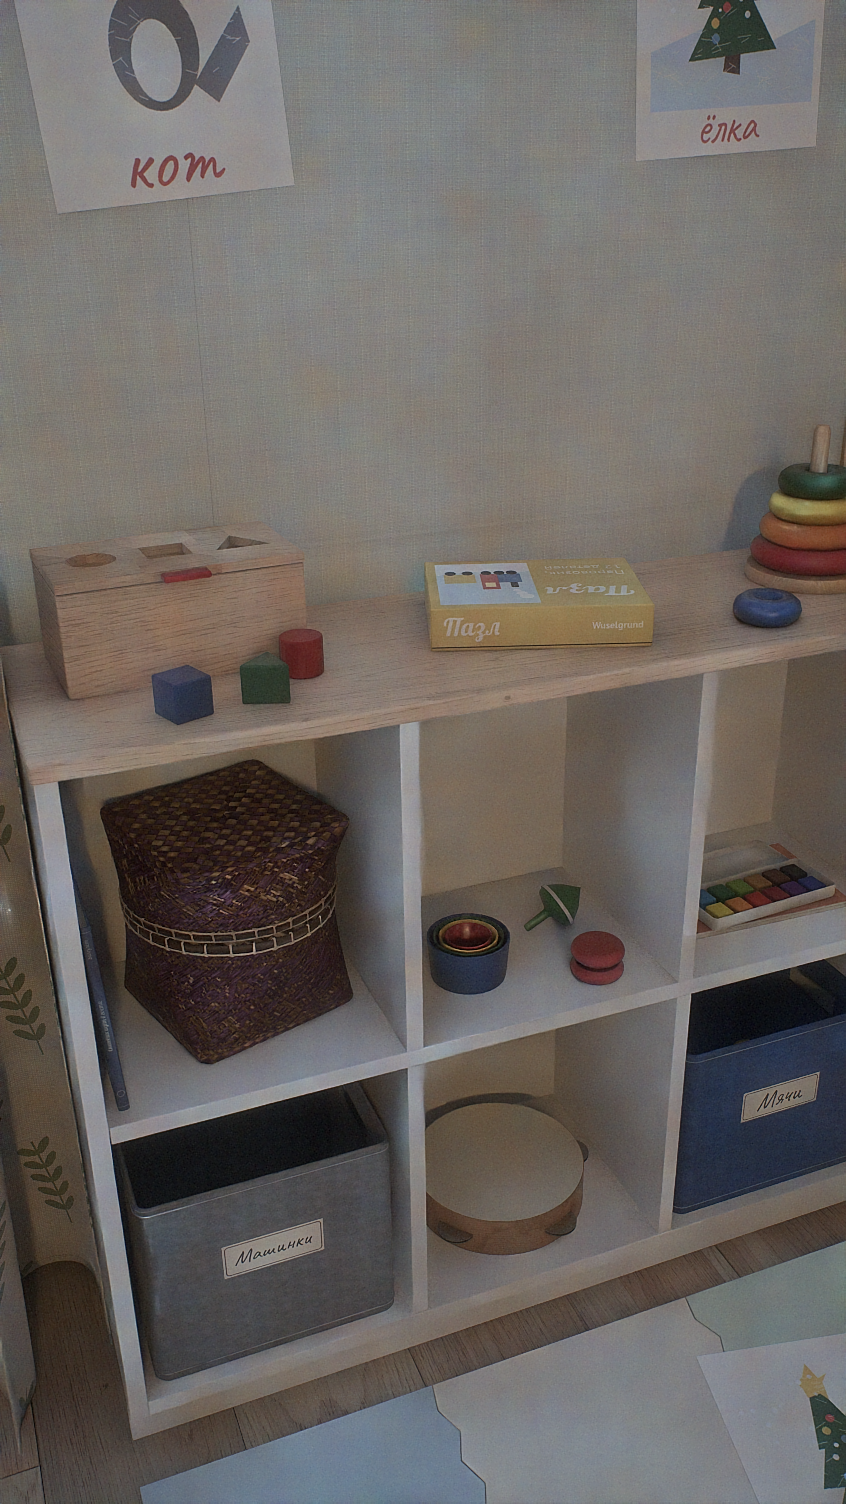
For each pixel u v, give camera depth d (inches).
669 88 49.41
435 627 45.76
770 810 63.56
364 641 47.25
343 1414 51.96
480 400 51.48
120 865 46.89
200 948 45.61
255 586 43.55
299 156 45.50
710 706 46.68
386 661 45.34
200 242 45.39
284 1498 48.32
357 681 43.65
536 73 47.41
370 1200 50.46
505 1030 49.02
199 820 47.40
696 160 50.96
